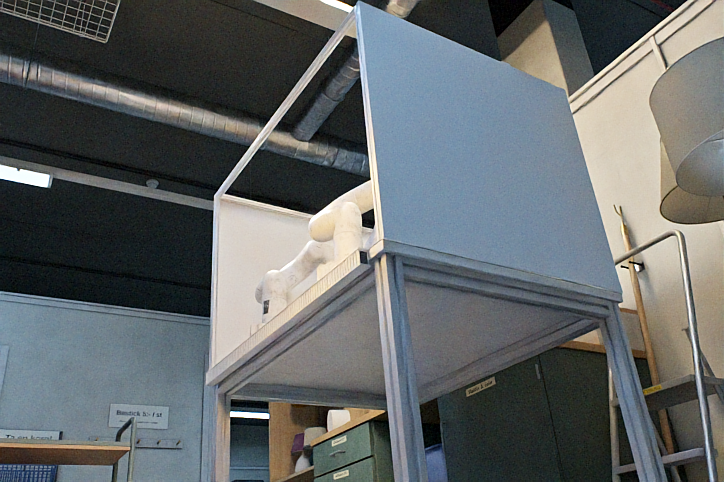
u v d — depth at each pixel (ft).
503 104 6.428
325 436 11.270
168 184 19.308
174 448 19.047
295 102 16.533
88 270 23.625
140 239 22.044
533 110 6.676
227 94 16.085
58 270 23.568
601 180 9.743
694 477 7.744
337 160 15.637
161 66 15.088
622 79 9.732
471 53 6.526
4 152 17.419
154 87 13.612
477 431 8.021
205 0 13.535
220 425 7.061
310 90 16.183
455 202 5.398
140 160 18.177
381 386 7.992
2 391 17.495
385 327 4.633
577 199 6.387
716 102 5.375
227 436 7.049
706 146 6.455
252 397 7.428
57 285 24.625
